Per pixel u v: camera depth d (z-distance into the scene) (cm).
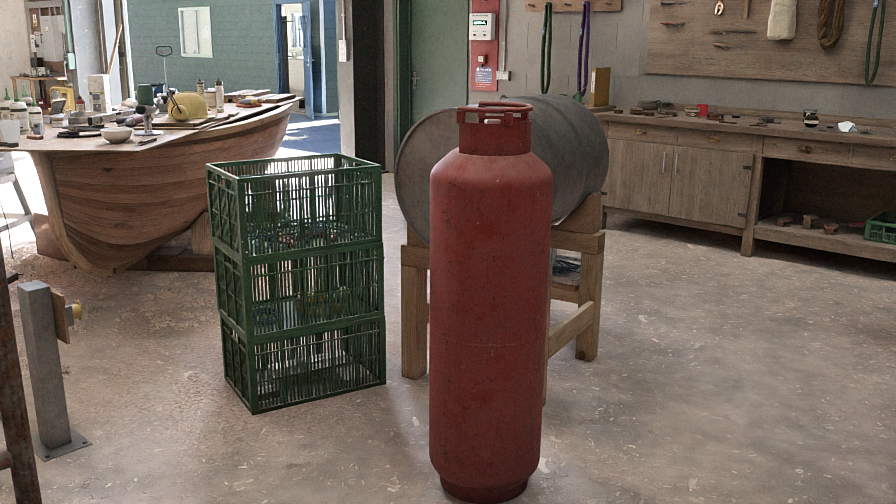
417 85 825.8
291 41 1925.0
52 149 367.5
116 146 377.2
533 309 236.9
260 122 511.8
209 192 317.9
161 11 1715.8
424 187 309.0
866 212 539.2
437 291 240.1
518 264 229.3
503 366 236.8
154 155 421.5
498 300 230.9
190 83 1693.1
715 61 593.3
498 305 231.3
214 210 317.6
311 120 1361.1
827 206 555.9
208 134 450.2
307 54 1359.6
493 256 227.1
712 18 588.1
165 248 508.8
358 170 310.8
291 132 1196.3
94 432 296.4
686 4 599.2
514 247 227.5
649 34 624.2
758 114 578.7
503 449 244.7
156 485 262.1
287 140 1107.3
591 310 354.6
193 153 446.6
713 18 587.6
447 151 299.7
